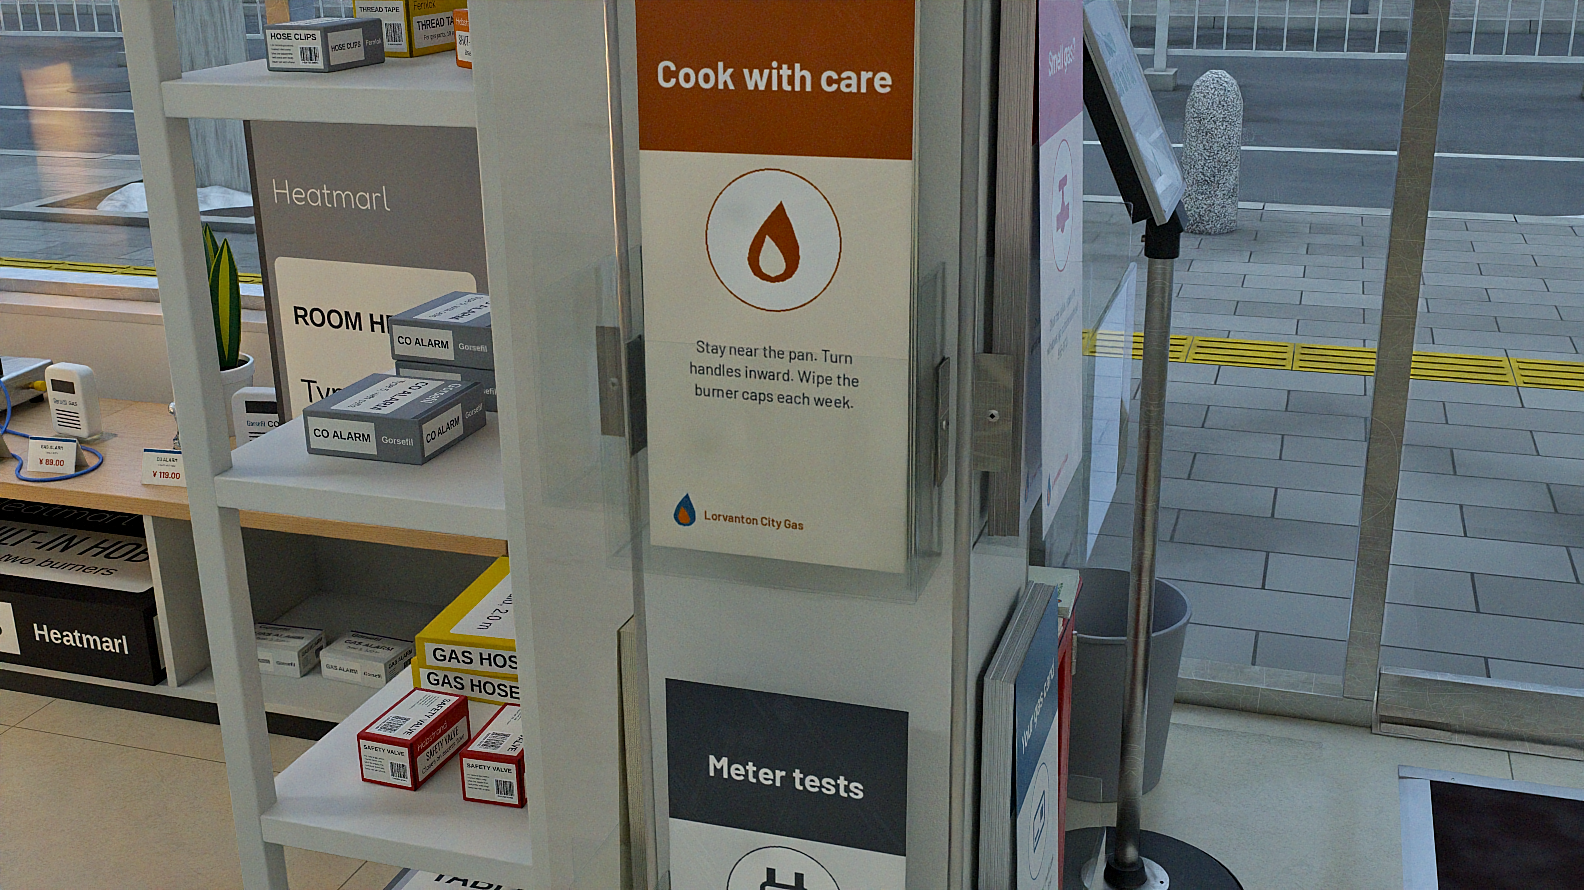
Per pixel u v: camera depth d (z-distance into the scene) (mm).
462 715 1723
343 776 1682
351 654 2735
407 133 2364
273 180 2478
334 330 2521
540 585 1362
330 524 2519
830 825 644
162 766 2645
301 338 2550
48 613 2762
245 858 1634
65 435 2926
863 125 552
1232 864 2344
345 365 2534
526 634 1443
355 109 1335
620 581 1337
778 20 552
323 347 2539
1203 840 2404
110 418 3017
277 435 1609
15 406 3095
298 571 3041
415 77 1387
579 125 1222
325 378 2556
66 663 2786
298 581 3044
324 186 2446
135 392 3211
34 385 3057
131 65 1385
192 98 1379
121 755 2680
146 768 2639
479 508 1419
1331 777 2567
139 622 2705
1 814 2512
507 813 1611
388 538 2494
